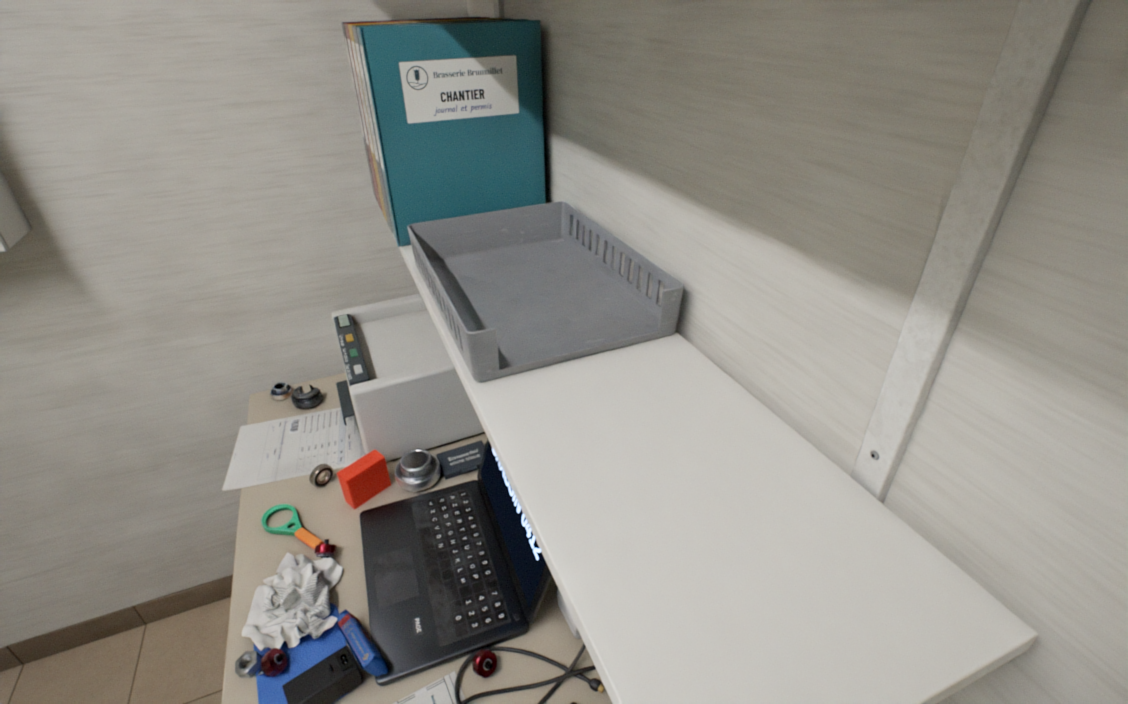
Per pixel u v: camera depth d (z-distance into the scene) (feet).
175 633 5.363
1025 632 1.138
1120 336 0.953
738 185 1.756
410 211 2.948
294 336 4.647
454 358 2.074
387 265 4.658
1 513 4.434
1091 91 0.919
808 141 1.470
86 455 4.468
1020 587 1.204
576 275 2.624
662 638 1.147
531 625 2.815
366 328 4.346
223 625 5.420
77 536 4.766
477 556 3.118
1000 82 1.005
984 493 1.233
